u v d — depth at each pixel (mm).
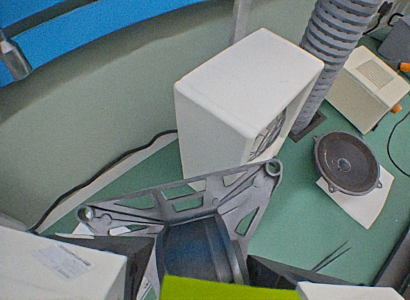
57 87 254
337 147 423
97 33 196
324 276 101
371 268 382
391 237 412
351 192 378
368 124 471
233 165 242
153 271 161
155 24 289
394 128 528
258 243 370
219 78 212
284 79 226
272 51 242
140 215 161
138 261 85
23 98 228
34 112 252
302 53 251
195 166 306
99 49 260
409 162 497
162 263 108
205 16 336
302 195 416
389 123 538
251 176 172
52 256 53
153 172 389
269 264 112
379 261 389
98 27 192
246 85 214
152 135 480
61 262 52
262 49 241
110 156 430
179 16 305
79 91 283
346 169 417
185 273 111
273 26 473
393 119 547
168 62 362
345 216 414
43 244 56
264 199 174
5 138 242
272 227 384
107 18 191
